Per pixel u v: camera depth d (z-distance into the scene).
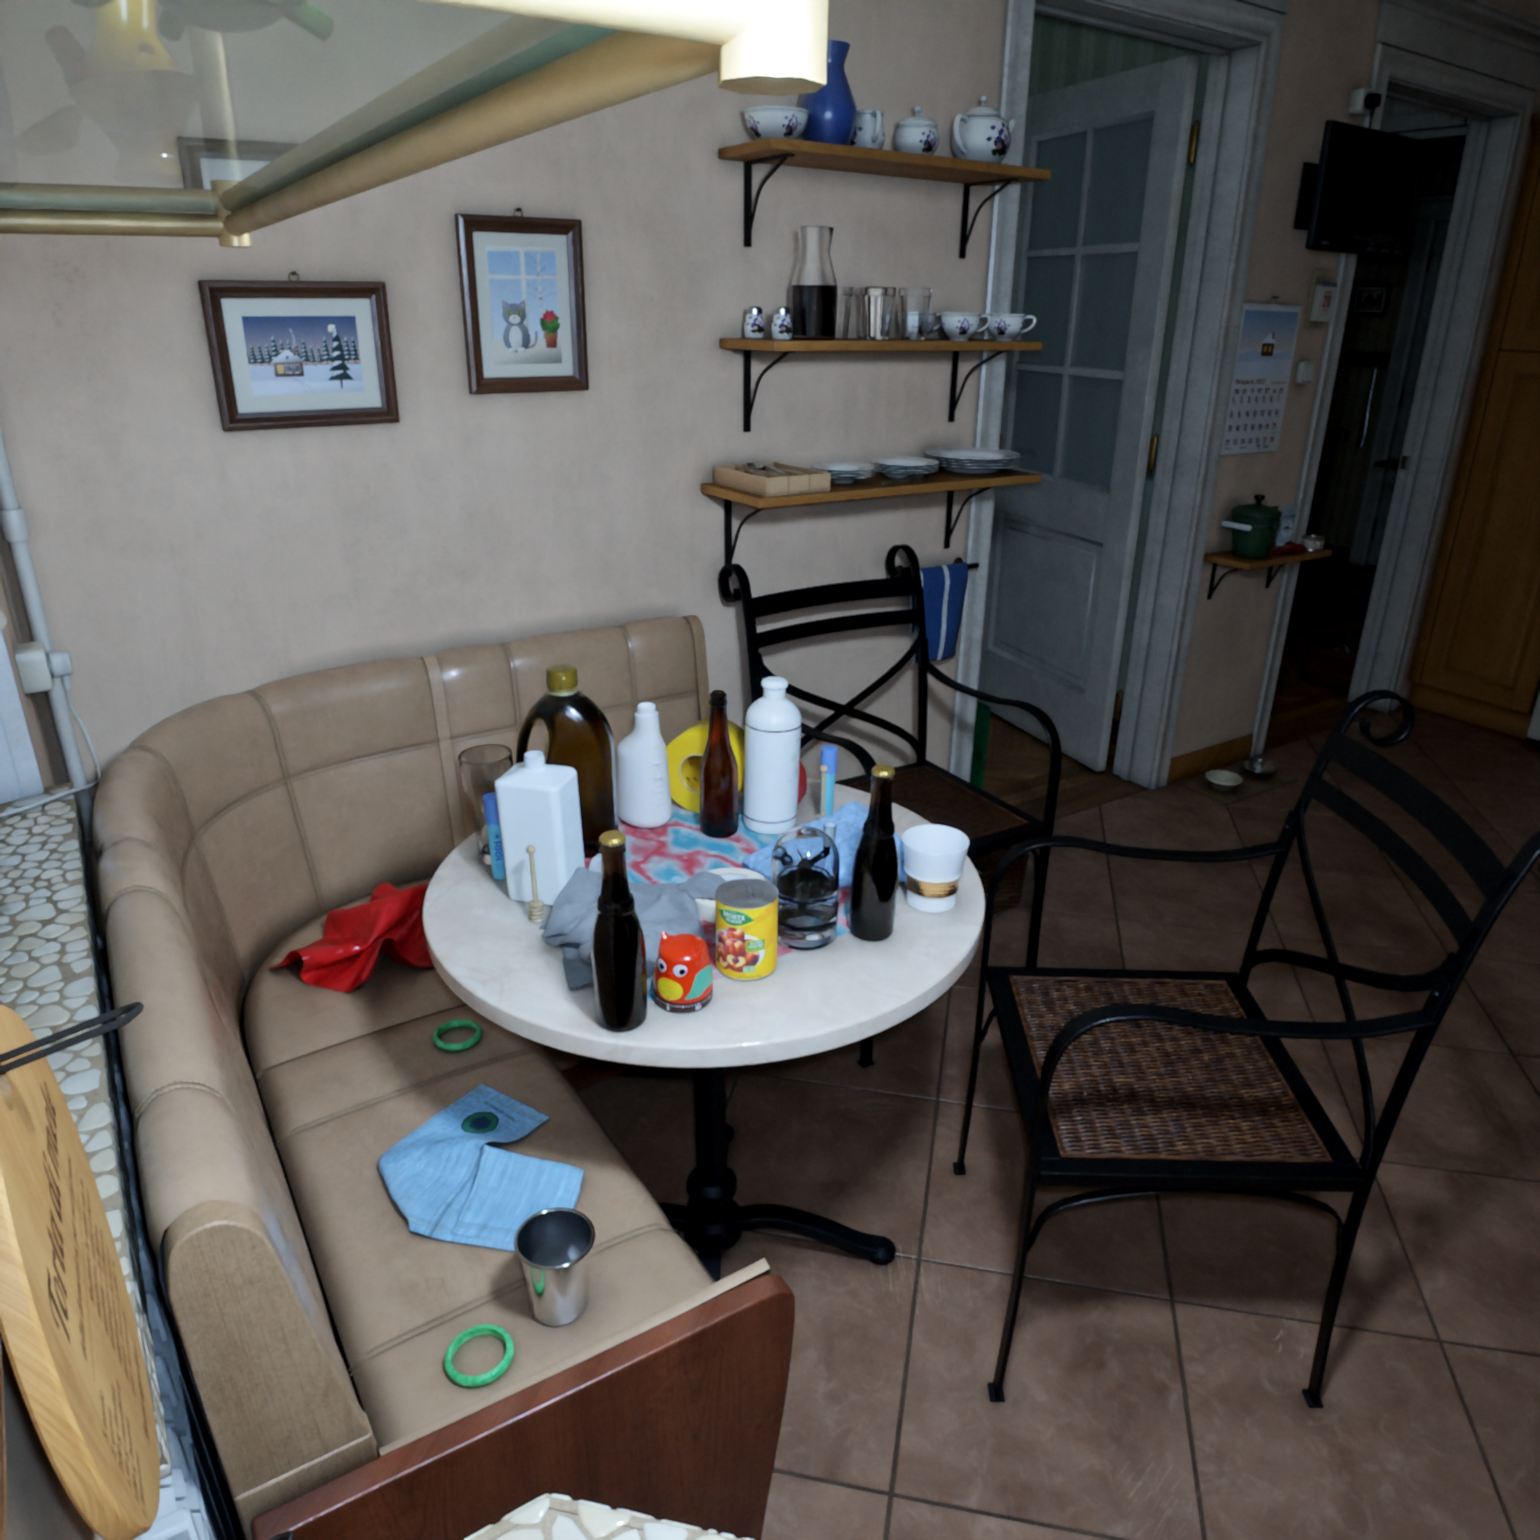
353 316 1.879
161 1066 0.955
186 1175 0.831
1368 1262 1.835
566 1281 1.152
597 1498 1.091
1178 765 3.738
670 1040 1.206
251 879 1.868
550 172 1.985
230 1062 1.096
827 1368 1.646
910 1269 1.822
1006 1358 1.557
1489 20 3.288
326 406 1.906
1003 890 2.894
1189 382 3.243
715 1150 1.730
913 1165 2.049
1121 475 3.474
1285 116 2.988
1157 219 3.163
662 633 2.335
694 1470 1.166
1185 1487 1.472
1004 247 2.595
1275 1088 1.584
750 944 1.293
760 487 2.218
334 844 2.026
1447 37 3.245
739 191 2.197
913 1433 1.548
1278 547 3.563
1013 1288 1.523
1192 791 3.686
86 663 1.839
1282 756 3.993
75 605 1.801
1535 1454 1.508
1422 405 4.066
